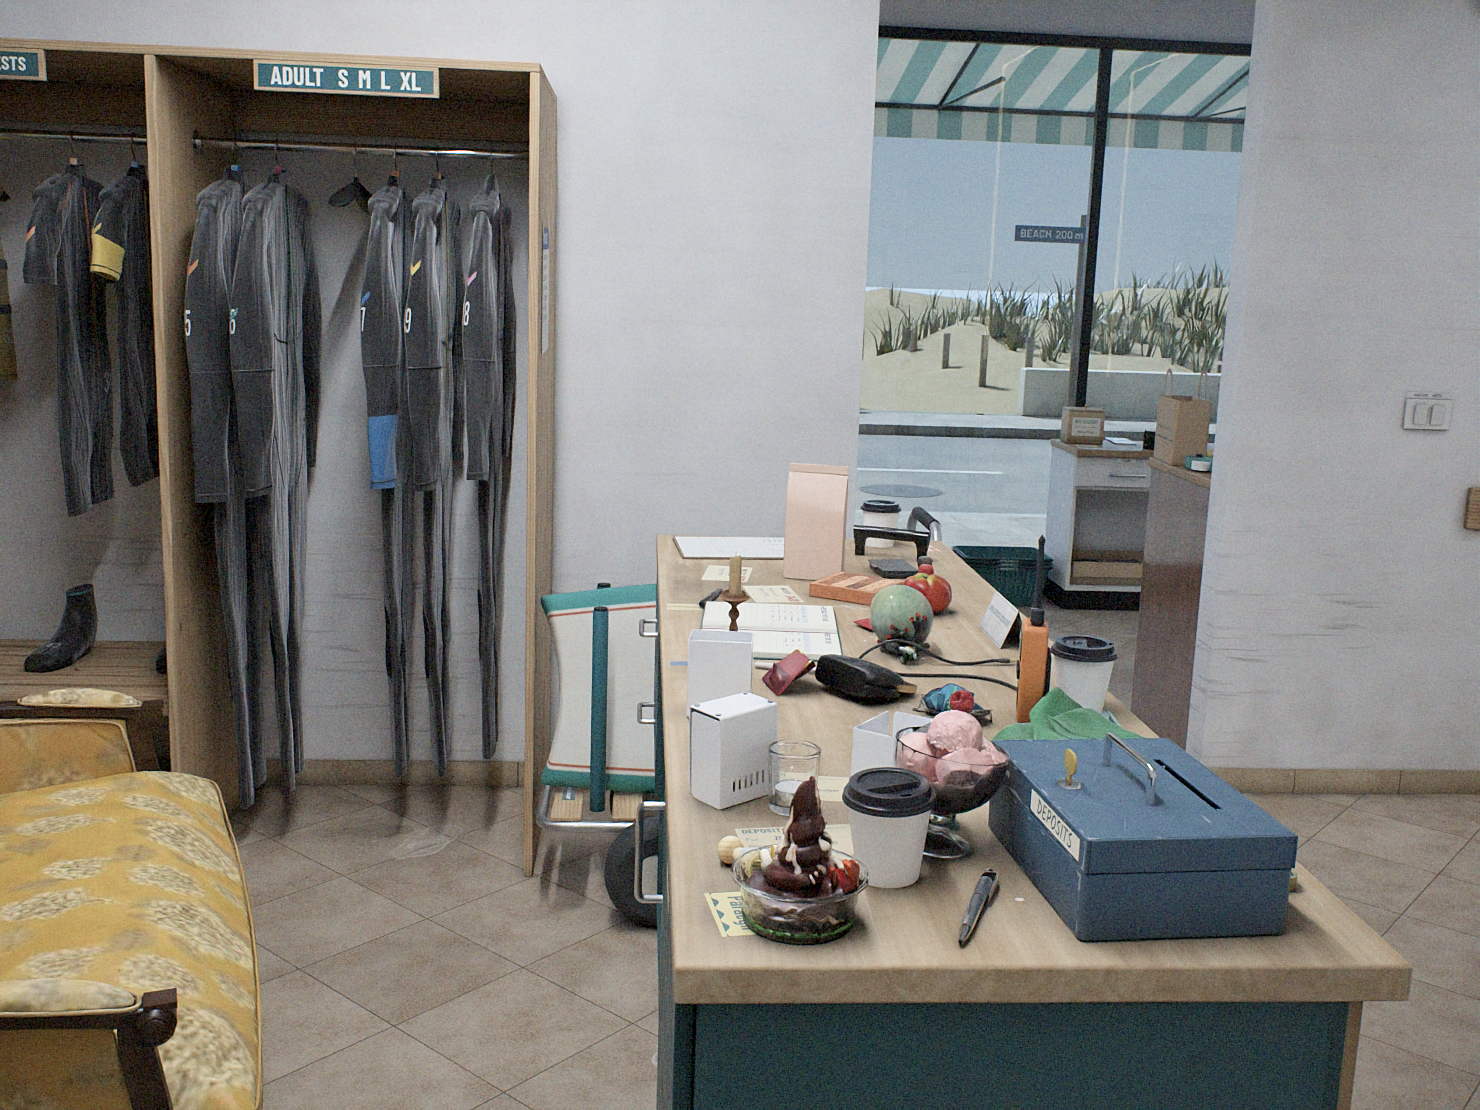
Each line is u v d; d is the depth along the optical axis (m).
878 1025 1.161
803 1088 1.166
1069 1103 1.186
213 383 3.182
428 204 3.199
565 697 3.350
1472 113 3.899
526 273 3.794
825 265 3.847
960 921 1.224
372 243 3.144
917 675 1.979
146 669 3.525
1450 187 3.931
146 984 1.836
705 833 1.398
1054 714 1.743
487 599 3.448
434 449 3.281
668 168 3.772
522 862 3.527
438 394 3.257
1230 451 4.024
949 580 2.639
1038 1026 1.171
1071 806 1.251
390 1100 2.502
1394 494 4.079
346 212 3.734
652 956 3.065
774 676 1.883
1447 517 4.103
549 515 3.783
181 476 3.297
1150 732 1.770
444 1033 2.727
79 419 3.362
